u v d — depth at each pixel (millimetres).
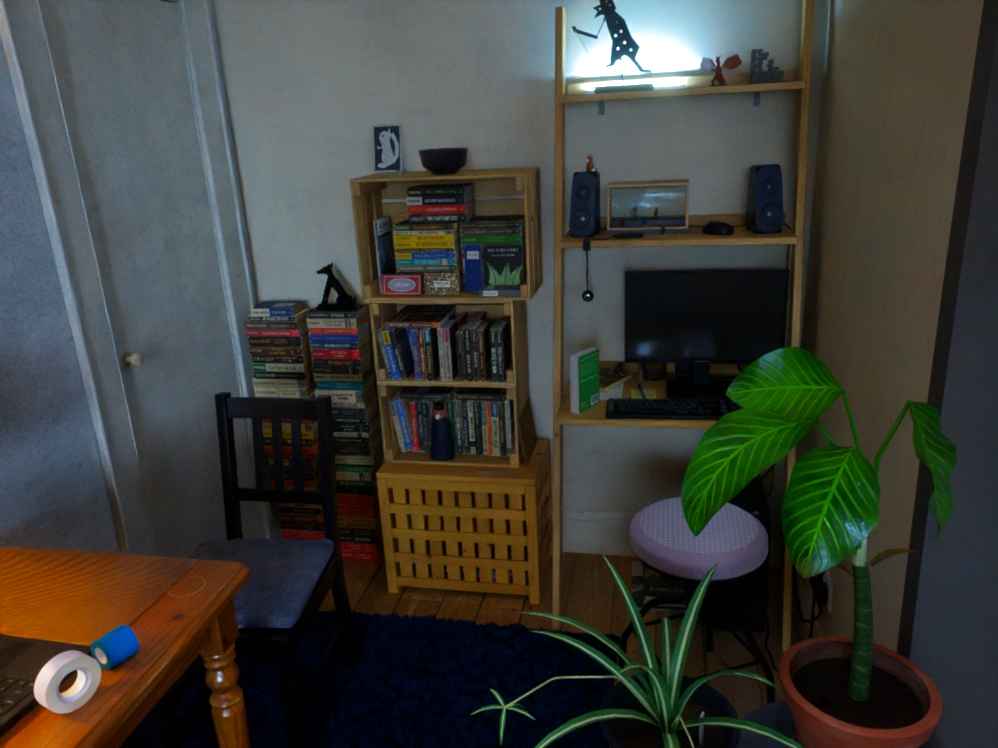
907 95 1504
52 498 1981
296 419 2175
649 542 2014
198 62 2527
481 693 2268
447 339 2543
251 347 2790
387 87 2594
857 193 1872
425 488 2633
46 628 1421
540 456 2710
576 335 2733
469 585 2720
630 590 2740
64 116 1976
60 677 1194
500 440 2686
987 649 1395
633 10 2378
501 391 2676
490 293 2465
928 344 1348
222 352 2720
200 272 2586
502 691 2264
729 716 1291
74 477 2052
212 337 2659
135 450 2255
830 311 2143
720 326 2420
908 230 1473
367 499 2906
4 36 1810
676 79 2399
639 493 2875
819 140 2360
